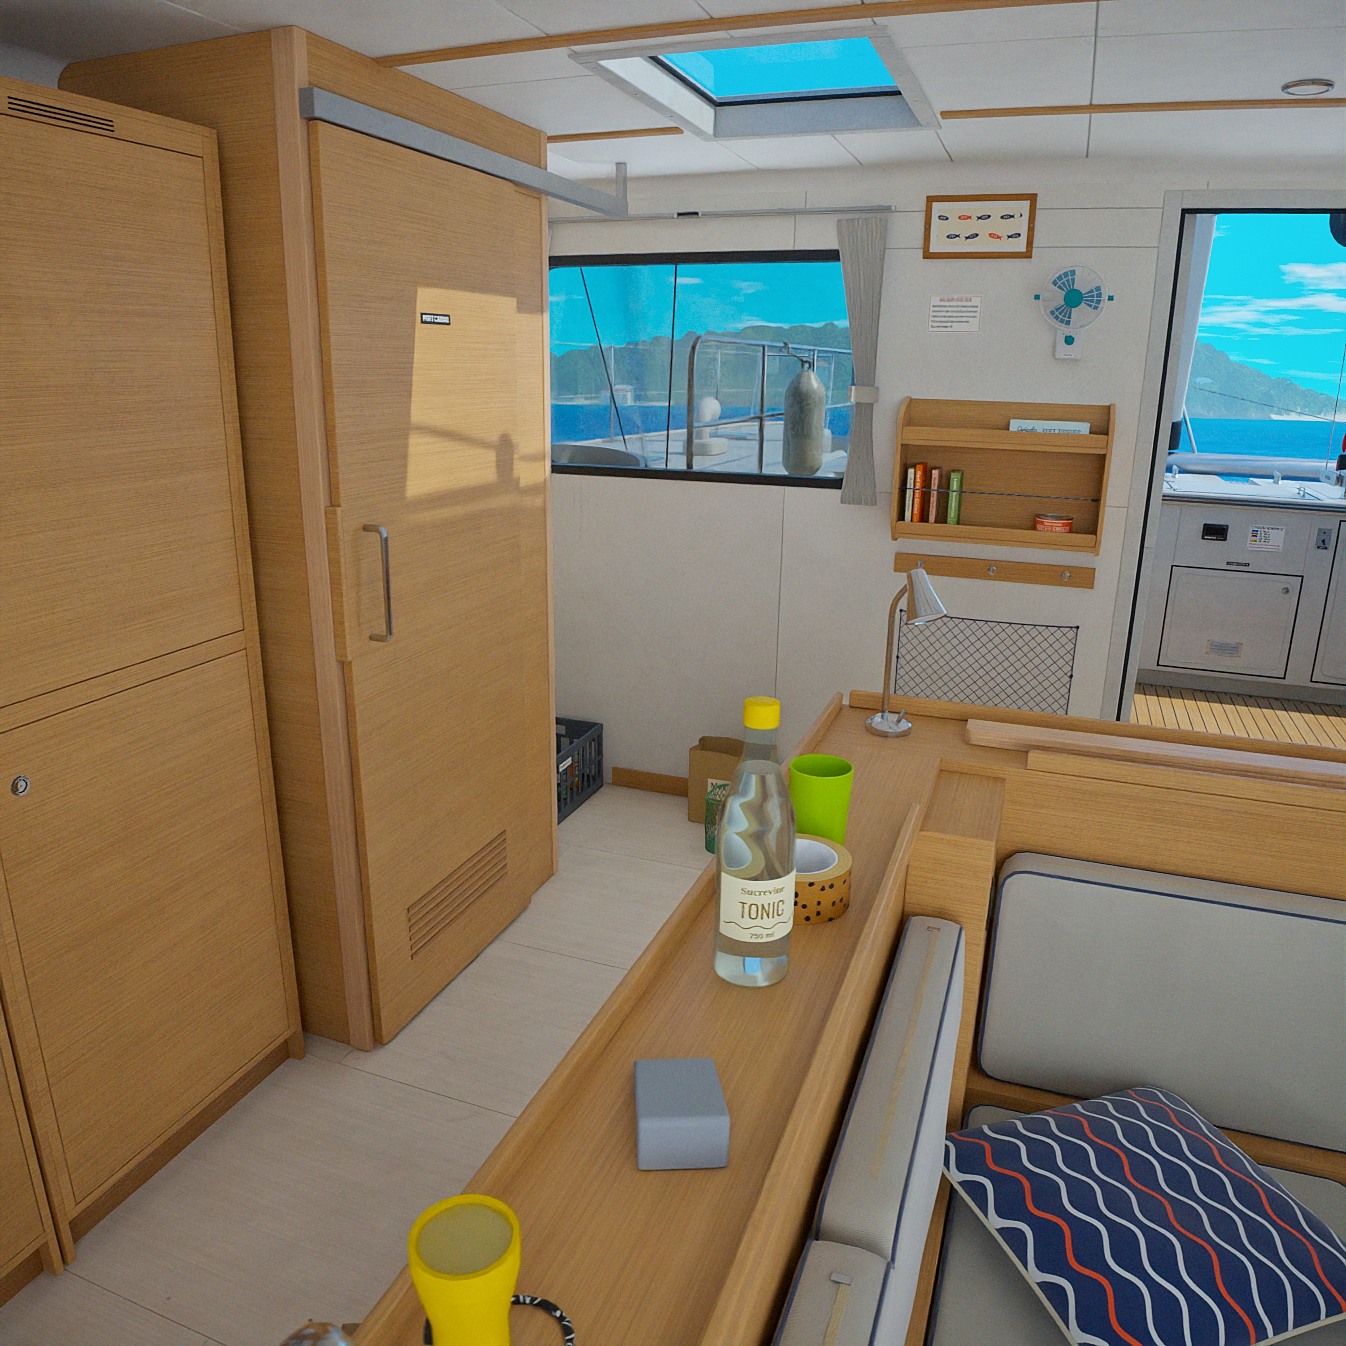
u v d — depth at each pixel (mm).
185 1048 1878
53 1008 1595
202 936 1893
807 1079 764
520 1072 2188
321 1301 1620
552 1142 735
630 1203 681
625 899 2917
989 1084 1506
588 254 3244
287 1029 2155
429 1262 460
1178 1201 1148
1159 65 1811
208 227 1715
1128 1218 1120
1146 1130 1255
